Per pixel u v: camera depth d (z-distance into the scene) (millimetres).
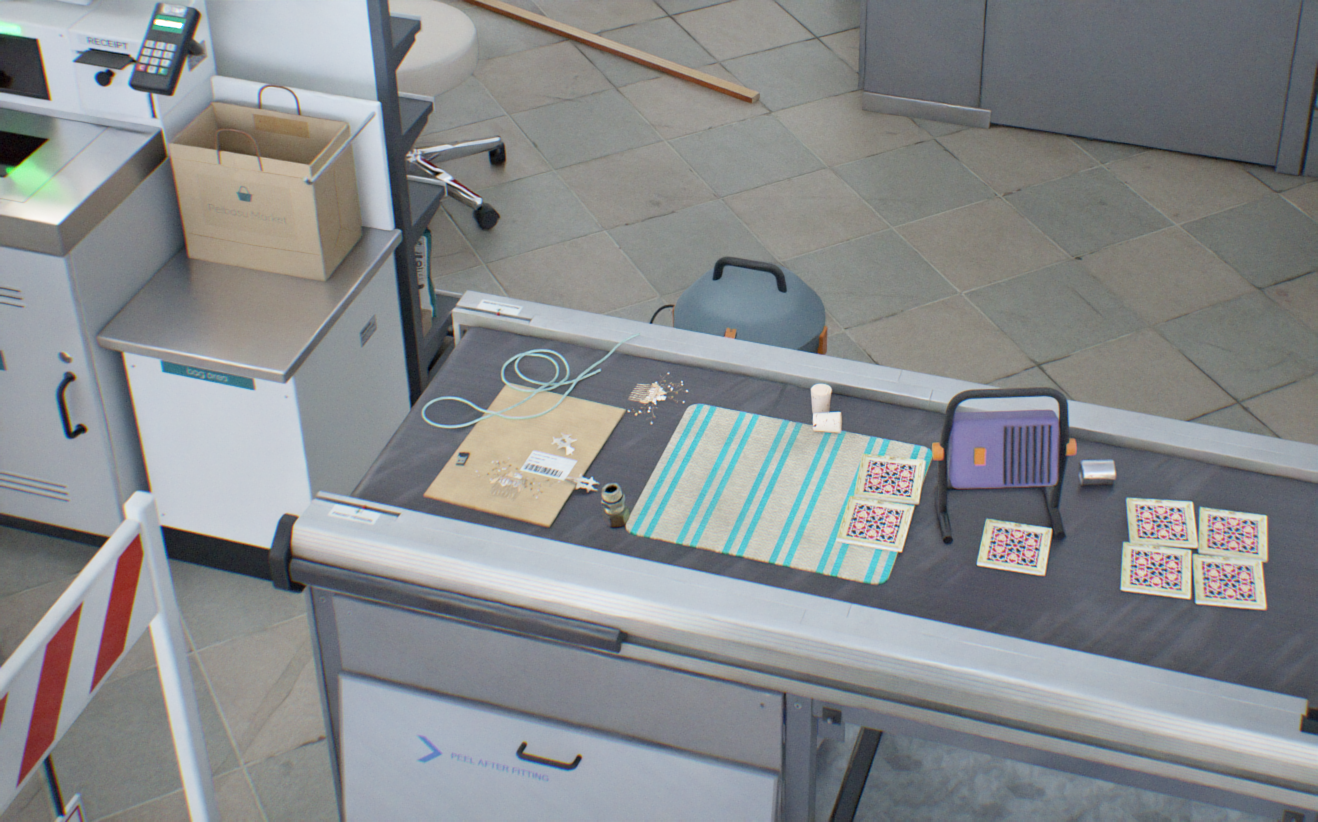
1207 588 3009
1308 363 4906
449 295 4882
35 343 3963
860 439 3294
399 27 4371
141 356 4015
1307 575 3045
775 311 4328
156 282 4100
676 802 3137
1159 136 5665
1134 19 5503
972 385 3392
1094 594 3008
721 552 3074
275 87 4104
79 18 4053
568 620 2993
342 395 4154
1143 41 5529
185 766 3227
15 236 3825
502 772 3211
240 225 4089
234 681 4017
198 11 3928
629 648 3000
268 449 4051
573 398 3375
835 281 5173
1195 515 3154
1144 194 5527
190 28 3909
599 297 5106
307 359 3975
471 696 3190
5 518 4370
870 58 5795
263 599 4207
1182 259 5269
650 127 5797
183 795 3779
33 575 4260
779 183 5556
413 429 3311
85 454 4091
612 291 5128
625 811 3171
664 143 5725
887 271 5212
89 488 4141
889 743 3704
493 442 3279
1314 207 5480
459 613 3036
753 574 3036
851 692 2919
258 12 4228
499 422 3321
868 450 3271
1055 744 2858
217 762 3845
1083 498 3185
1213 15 5432
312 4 4178
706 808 3125
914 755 3681
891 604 2987
